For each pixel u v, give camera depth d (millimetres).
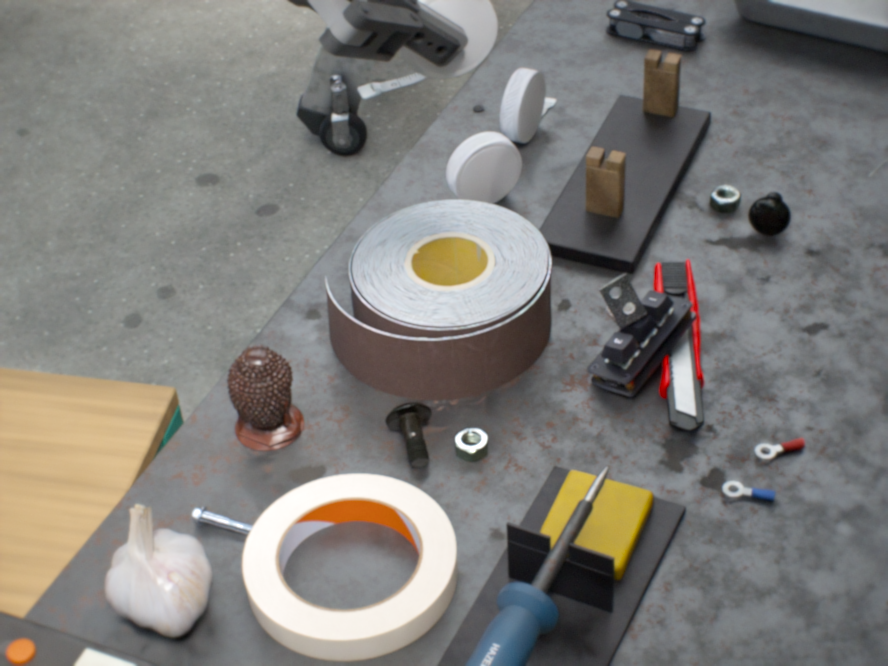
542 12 1300
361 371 987
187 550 847
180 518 919
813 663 823
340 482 909
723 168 1134
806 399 963
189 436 967
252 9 2967
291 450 954
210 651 849
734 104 1191
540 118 1178
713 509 903
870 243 1066
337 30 729
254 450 956
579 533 846
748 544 883
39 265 2448
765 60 1232
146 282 2405
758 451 929
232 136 2672
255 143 2653
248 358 928
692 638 839
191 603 837
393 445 953
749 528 891
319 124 2620
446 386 971
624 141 1144
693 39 1242
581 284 1051
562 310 1033
